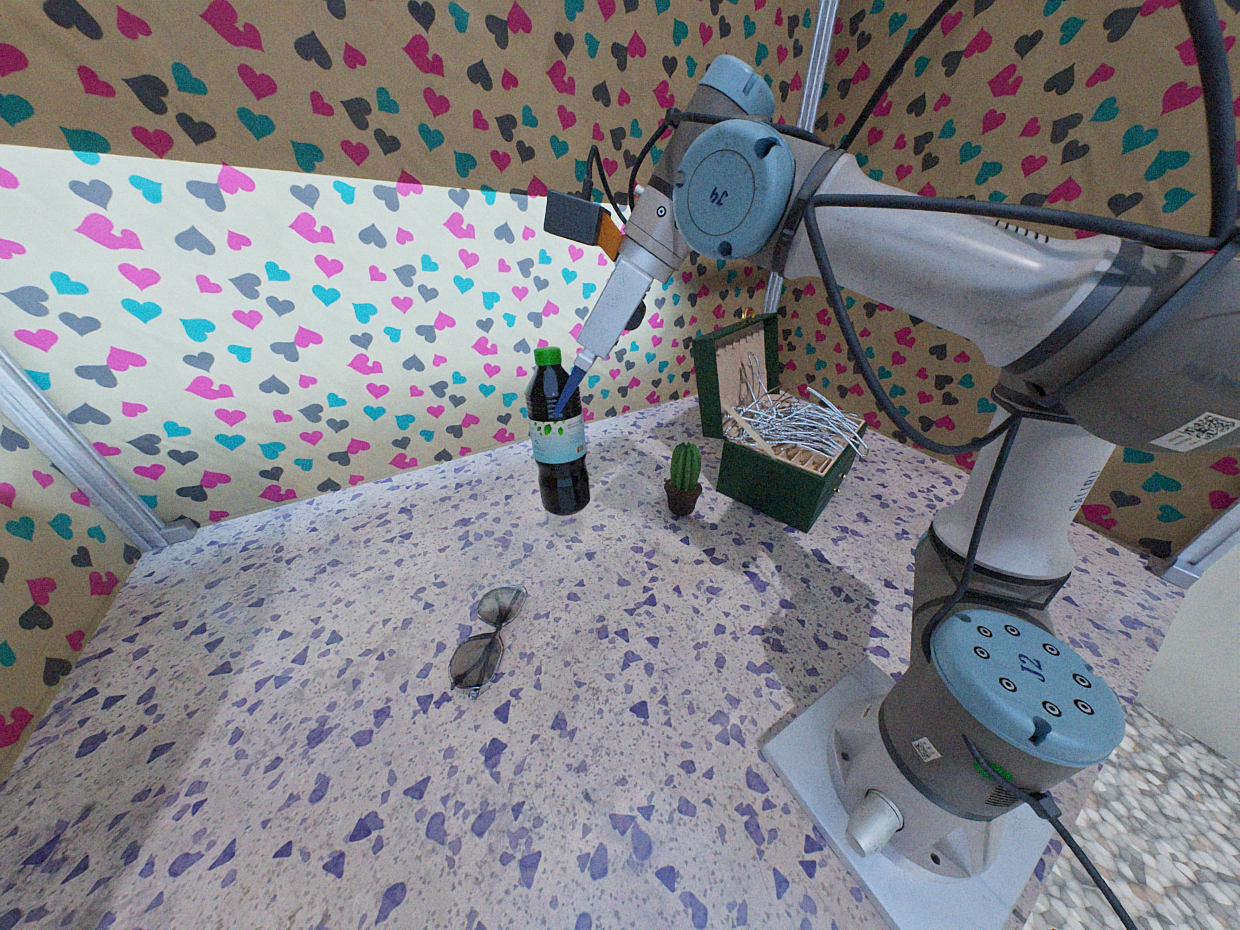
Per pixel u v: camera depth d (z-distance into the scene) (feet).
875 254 0.625
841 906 0.982
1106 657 1.537
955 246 0.574
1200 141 1.568
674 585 1.820
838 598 1.765
